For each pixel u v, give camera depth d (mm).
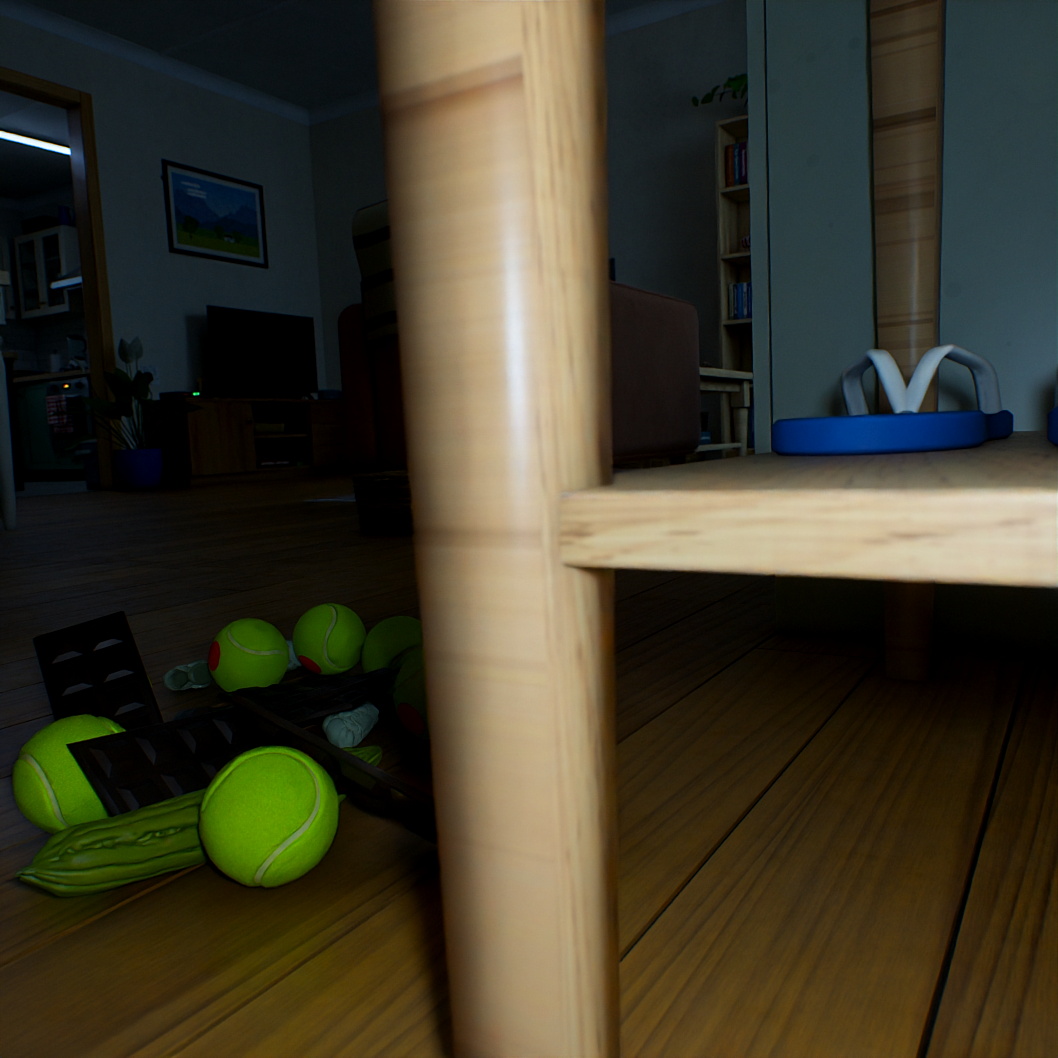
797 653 853
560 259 217
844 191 861
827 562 187
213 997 358
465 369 218
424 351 224
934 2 679
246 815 421
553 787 222
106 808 503
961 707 674
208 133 5901
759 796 532
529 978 231
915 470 243
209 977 372
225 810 424
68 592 1437
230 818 422
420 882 448
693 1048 317
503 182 206
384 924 407
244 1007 351
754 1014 333
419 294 222
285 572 1553
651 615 1058
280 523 2544
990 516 171
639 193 5370
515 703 223
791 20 869
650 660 852
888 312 723
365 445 2524
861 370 459
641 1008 340
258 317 5967
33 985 372
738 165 4828
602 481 239
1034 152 778
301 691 732
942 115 717
